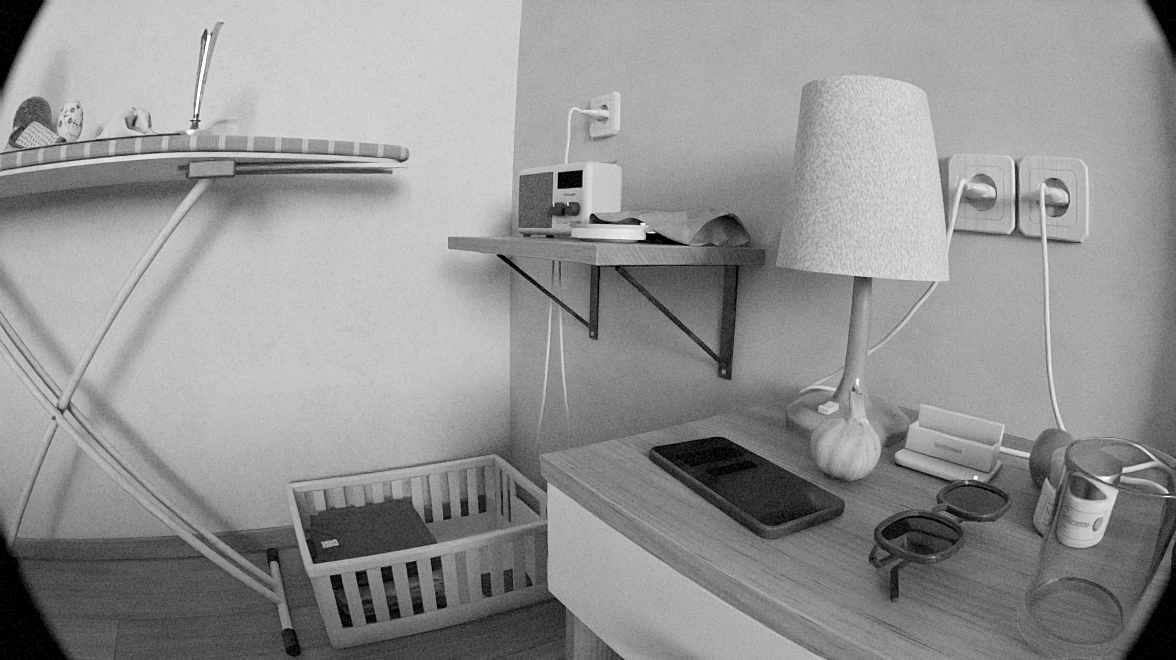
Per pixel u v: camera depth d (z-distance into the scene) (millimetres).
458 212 1293
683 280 884
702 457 420
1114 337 362
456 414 1357
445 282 1299
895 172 407
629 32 948
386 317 1230
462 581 1102
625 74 968
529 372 1333
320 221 1116
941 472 371
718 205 811
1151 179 310
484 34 1252
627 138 977
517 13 1288
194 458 998
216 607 839
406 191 1215
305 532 1086
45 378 638
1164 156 292
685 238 669
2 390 682
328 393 1172
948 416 404
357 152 845
